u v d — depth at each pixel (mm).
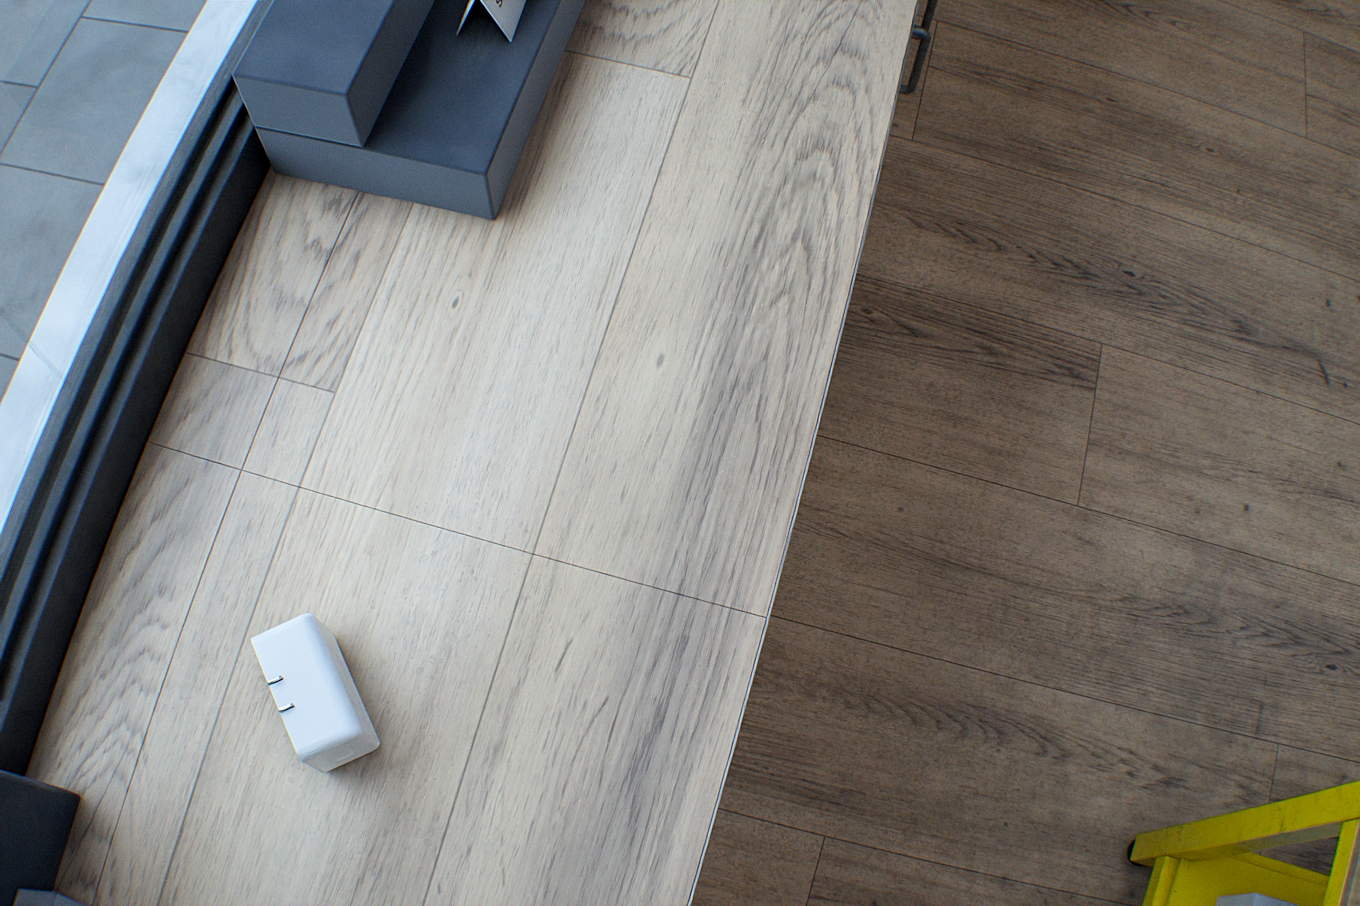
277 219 999
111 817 834
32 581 828
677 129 1031
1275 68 1872
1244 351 1690
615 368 956
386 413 942
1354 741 1499
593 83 1046
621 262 987
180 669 872
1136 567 1580
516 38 977
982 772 1490
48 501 844
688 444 936
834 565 1577
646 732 865
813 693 1522
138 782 843
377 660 878
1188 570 1579
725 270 986
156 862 824
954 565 1579
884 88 1050
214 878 822
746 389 952
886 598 1563
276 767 851
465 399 946
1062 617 1557
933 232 1741
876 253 1728
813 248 994
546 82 1028
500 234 994
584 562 905
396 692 871
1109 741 1503
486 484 924
